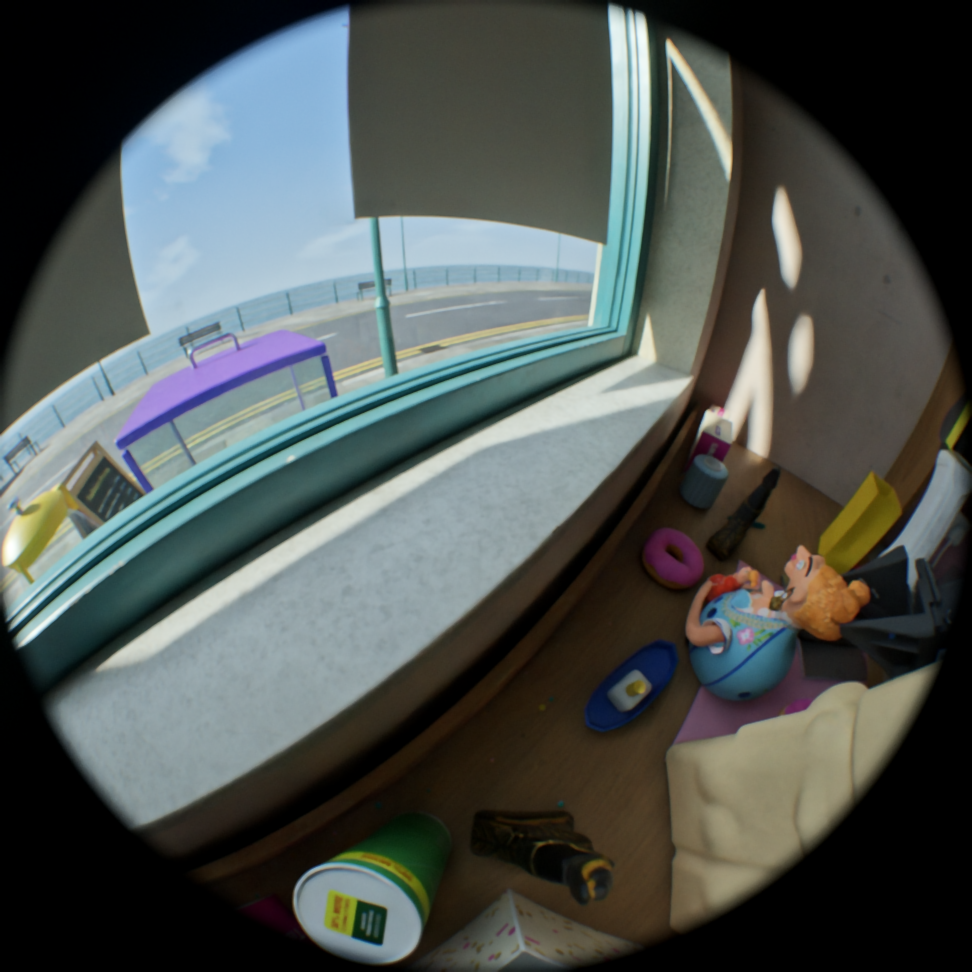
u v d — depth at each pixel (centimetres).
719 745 14.4
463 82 11.1
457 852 14.6
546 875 8.4
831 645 22.8
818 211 22.5
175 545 13.5
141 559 11.6
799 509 47.0
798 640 25.6
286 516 19.9
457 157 16.2
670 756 19.3
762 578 35.6
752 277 45.0
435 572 17.5
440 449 27.4
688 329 45.0
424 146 14.1
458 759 22.3
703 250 34.7
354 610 15.3
